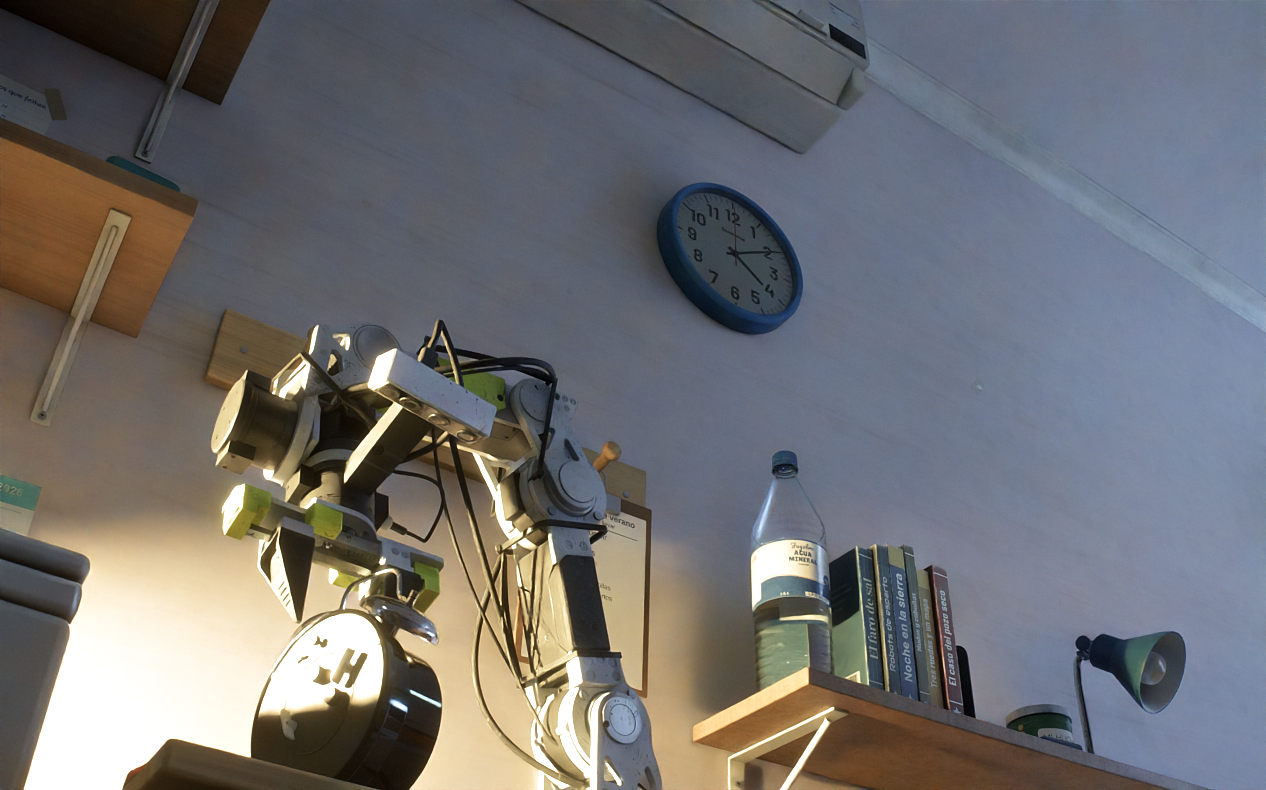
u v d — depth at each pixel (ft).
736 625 4.818
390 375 2.634
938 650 4.506
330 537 2.706
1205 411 8.255
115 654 3.421
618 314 5.363
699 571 4.856
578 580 3.146
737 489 5.218
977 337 6.980
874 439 5.935
